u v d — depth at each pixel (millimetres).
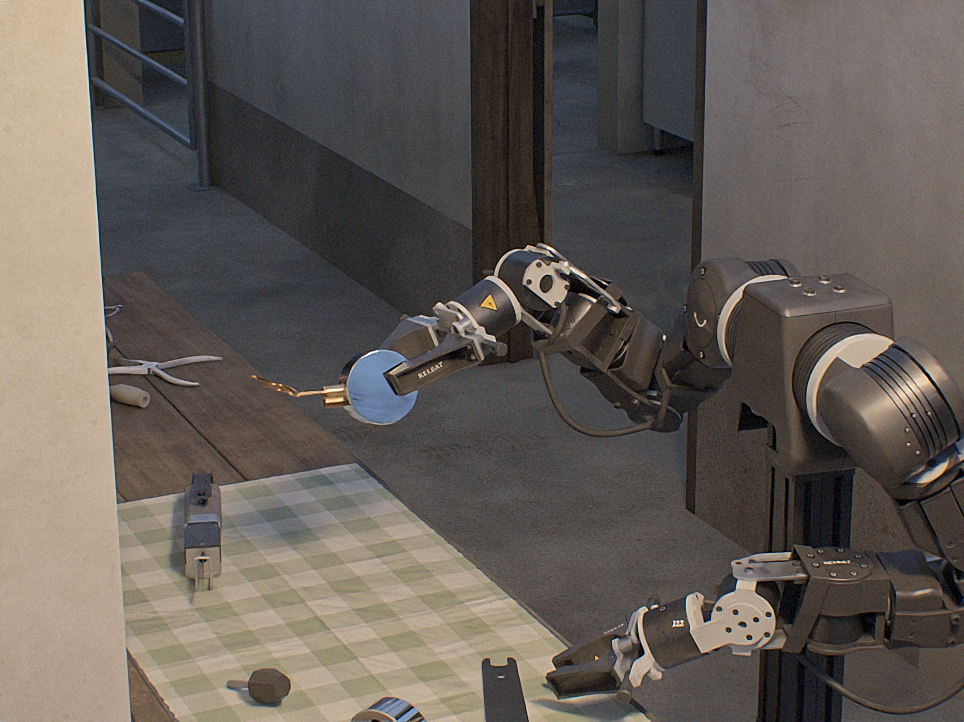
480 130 5432
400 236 5989
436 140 5670
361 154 6165
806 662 2007
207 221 6982
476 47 5364
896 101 3819
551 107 5482
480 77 5390
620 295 2274
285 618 2239
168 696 2081
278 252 6640
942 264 3766
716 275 2132
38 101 1281
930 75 3720
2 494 1341
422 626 2219
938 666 3950
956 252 3725
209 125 7324
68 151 1297
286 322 5989
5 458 1336
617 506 4747
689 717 3845
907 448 1848
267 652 2166
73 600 1382
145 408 2834
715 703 3893
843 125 3977
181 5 9128
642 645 1998
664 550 4525
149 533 2449
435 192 5725
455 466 4976
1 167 1283
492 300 2198
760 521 4450
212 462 2653
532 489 4843
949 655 3914
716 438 4565
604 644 2051
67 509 1362
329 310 6088
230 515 2494
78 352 1336
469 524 4661
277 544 2416
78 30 1279
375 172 6088
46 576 1369
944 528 1921
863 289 2008
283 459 2660
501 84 5420
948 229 3736
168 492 2564
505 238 5549
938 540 1930
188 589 2307
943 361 3804
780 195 4205
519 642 2183
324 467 2631
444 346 2155
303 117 6551
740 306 2045
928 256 3799
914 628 1959
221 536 2405
